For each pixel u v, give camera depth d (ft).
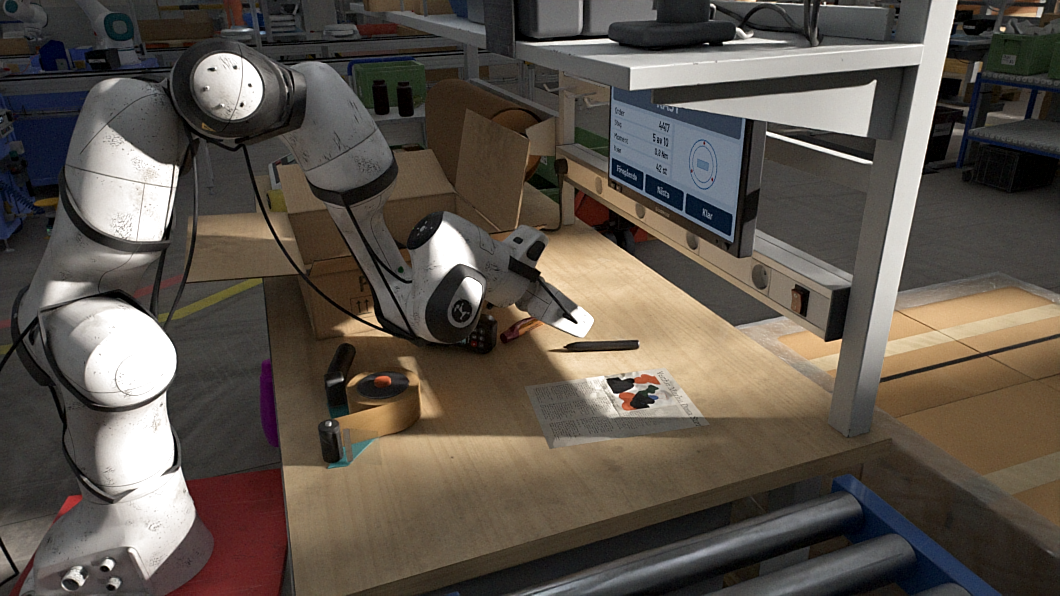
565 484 3.049
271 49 22.280
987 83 17.931
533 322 4.324
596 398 3.648
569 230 5.998
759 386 3.719
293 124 2.743
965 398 4.362
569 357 4.041
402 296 3.358
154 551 2.961
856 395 3.206
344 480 3.108
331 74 2.866
